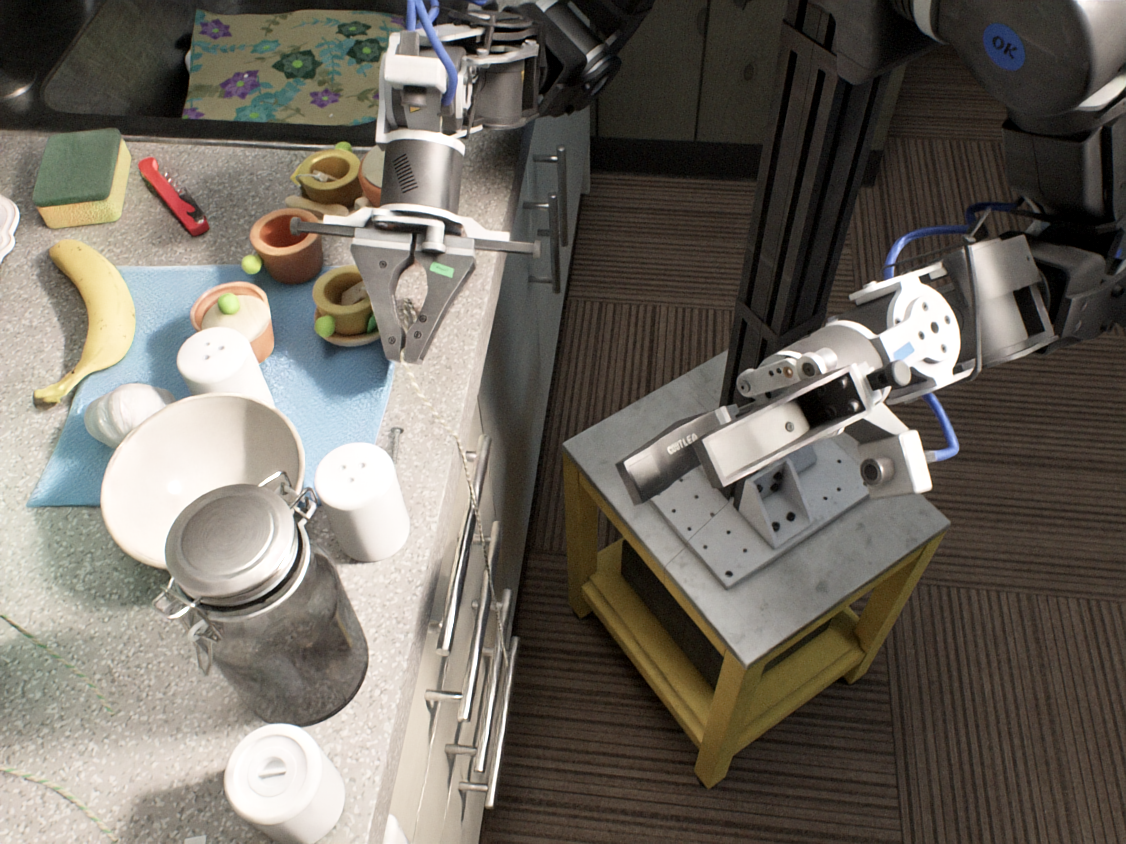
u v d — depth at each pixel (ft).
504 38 2.363
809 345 1.793
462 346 2.497
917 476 1.852
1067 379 6.150
